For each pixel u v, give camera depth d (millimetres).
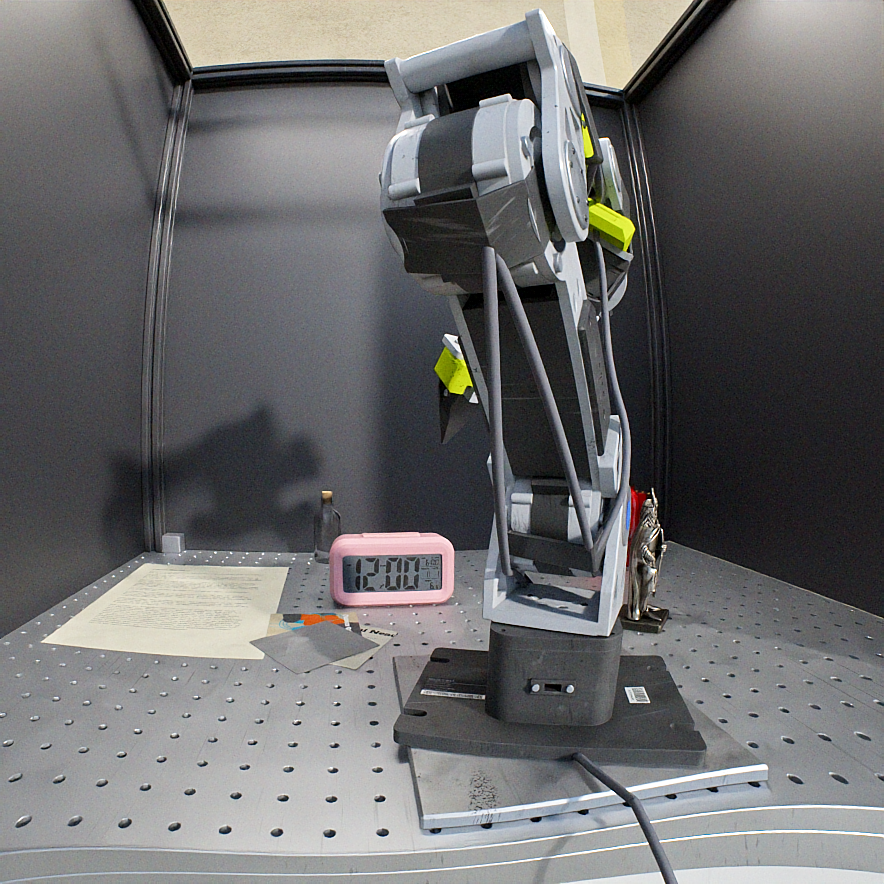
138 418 730
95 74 491
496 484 208
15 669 324
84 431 561
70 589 506
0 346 388
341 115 788
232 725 293
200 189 774
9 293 395
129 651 387
